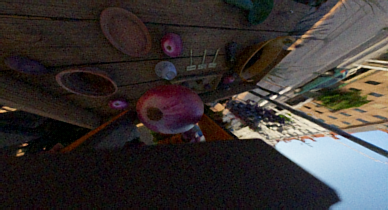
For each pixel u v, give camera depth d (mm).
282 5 328
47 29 174
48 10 159
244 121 682
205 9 247
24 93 210
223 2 250
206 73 475
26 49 184
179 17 239
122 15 193
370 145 449
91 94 249
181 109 62
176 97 63
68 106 296
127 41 233
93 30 198
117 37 219
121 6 187
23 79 218
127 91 369
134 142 459
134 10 198
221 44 362
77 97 307
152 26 232
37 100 226
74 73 214
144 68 317
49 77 234
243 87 703
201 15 255
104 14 176
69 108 296
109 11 177
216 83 560
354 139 479
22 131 294
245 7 262
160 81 395
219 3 248
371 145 447
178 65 363
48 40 185
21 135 290
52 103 255
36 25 166
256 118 574
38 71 197
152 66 322
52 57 207
